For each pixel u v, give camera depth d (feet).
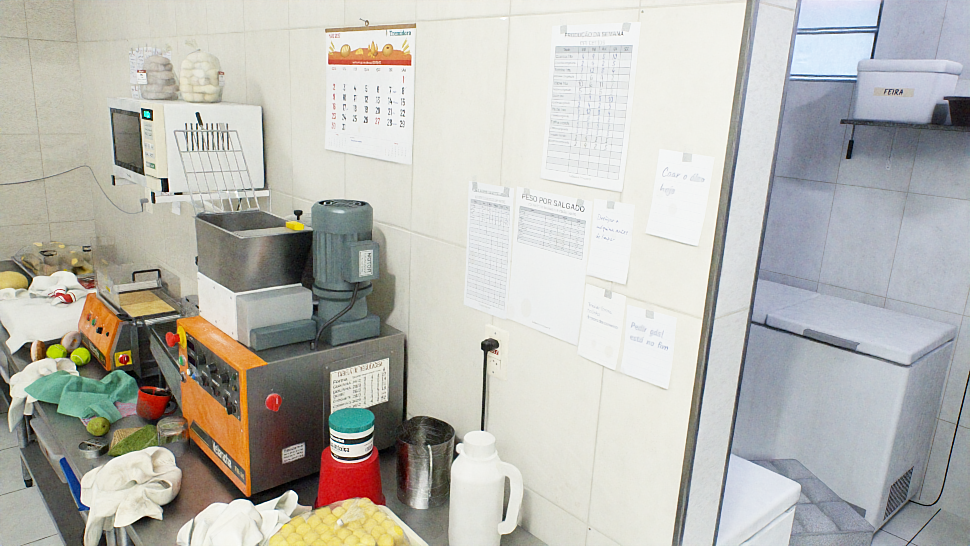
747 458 10.987
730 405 4.373
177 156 7.092
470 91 5.176
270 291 5.677
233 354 5.351
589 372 4.677
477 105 5.140
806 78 11.861
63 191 13.600
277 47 7.314
